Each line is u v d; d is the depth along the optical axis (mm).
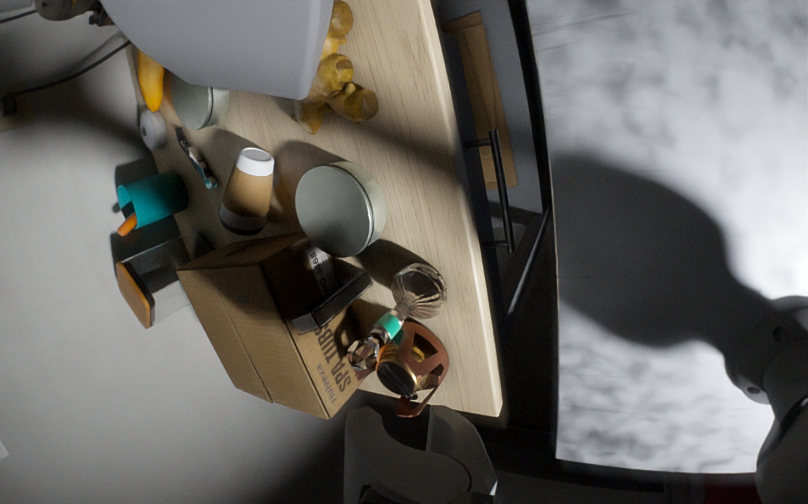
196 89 394
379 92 318
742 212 190
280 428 835
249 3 86
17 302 375
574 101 223
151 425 557
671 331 247
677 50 176
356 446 187
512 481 1271
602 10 189
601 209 243
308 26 94
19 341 370
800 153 152
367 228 347
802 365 154
